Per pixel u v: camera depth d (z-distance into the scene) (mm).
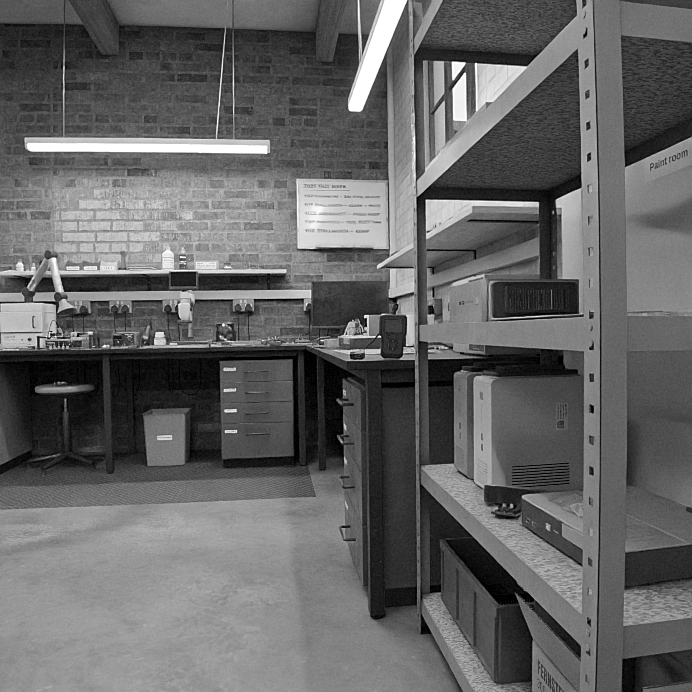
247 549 2195
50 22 3867
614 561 684
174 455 3603
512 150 1235
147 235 4011
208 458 3809
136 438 4034
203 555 2137
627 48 772
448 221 1968
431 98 3558
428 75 3576
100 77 3940
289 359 3535
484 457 1288
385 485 1698
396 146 4127
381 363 1607
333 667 1401
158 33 3985
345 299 4020
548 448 1273
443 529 1725
